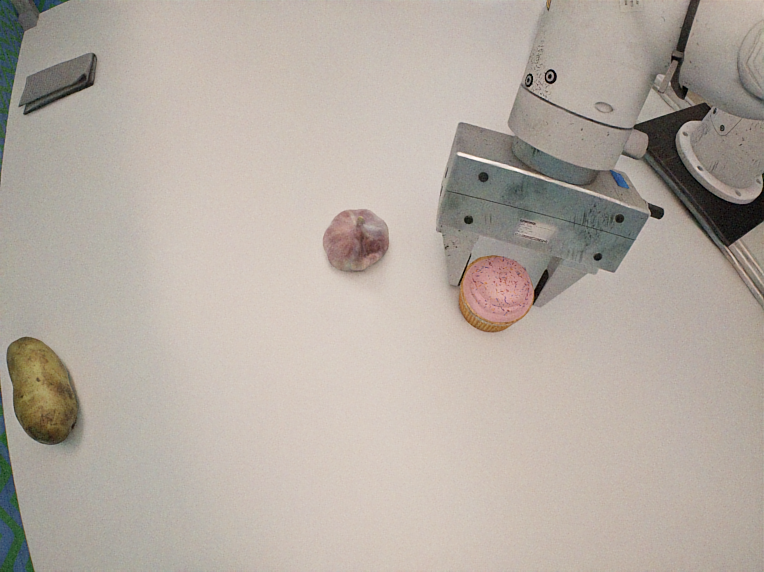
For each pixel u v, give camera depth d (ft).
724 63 0.527
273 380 1.093
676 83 0.607
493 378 1.111
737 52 0.505
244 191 1.358
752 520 0.920
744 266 1.241
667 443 1.030
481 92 1.608
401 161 1.427
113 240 1.268
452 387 1.099
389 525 0.945
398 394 1.088
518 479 0.996
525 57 1.740
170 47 1.741
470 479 0.996
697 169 1.330
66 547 0.863
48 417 0.884
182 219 1.307
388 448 1.027
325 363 1.118
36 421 0.867
